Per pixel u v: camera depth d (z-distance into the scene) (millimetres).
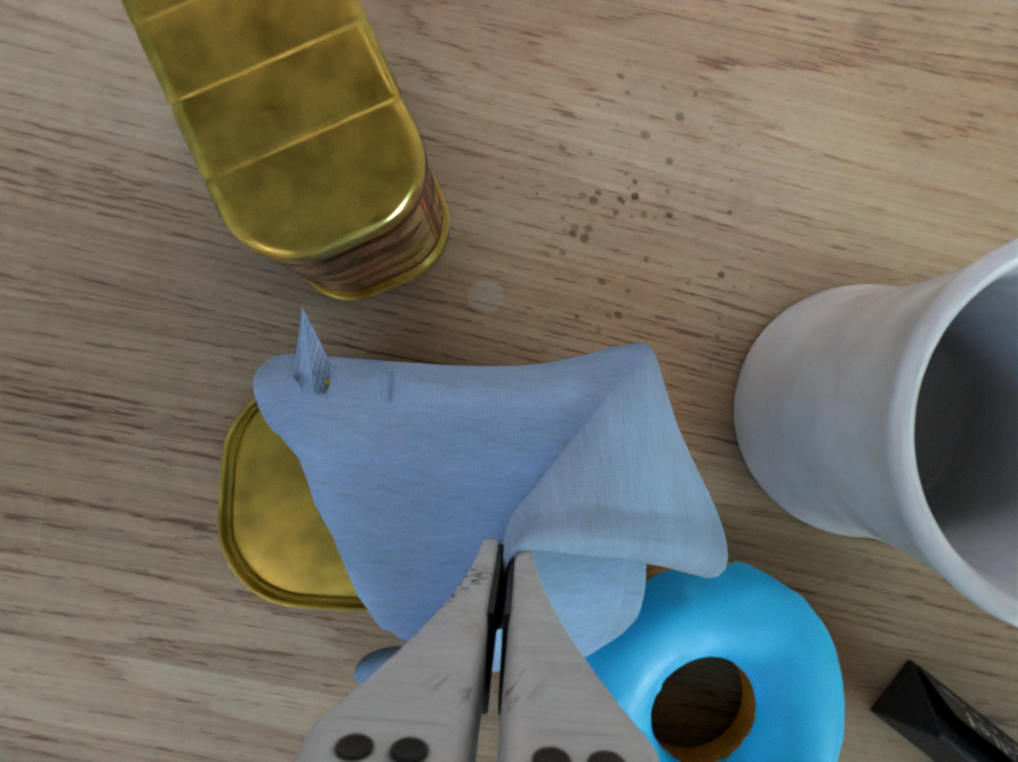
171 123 276
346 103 195
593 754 90
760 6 282
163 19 194
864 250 284
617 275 282
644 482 189
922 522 164
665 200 282
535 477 194
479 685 117
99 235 276
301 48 195
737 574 258
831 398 206
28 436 276
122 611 278
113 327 276
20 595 277
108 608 278
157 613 278
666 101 281
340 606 197
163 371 277
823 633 258
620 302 282
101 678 278
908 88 284
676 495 198
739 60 282
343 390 194
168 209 276
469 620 129
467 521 192
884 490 176
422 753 89
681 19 281
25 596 277
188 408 278
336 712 97
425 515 190
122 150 276
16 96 274
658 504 190
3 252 275
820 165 283
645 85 281
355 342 279
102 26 275
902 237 285
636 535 181
